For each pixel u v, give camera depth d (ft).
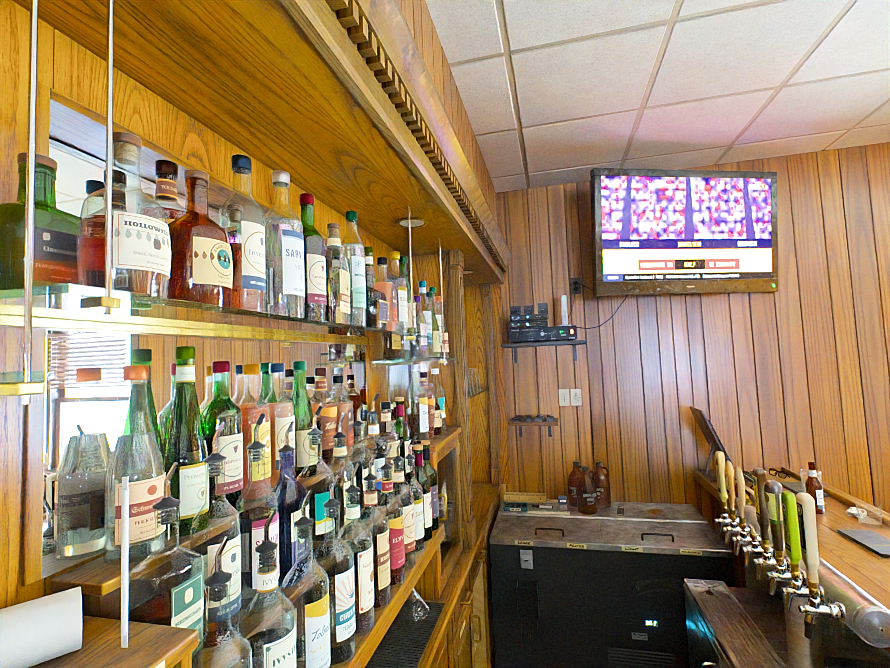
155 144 2.768
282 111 3.060
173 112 2.939
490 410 10.277
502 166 9.305
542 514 9.122
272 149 3.590
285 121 3.187
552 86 6.601
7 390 1.294
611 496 9.776
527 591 7.685
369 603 3.316
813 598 3.969
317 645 2.625
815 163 9.185
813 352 9.016
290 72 2.656
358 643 3.170
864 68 6.478
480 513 8.391
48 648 1.628
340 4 2.479
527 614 7.700
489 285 10.400
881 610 3.685
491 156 8.818
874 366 8.758
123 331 2.437
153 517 2.288
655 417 9.649
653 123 7.799
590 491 9.885
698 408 9.460
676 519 8.555
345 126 3.287
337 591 2.955
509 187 10.472
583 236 10.212
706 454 9.377
